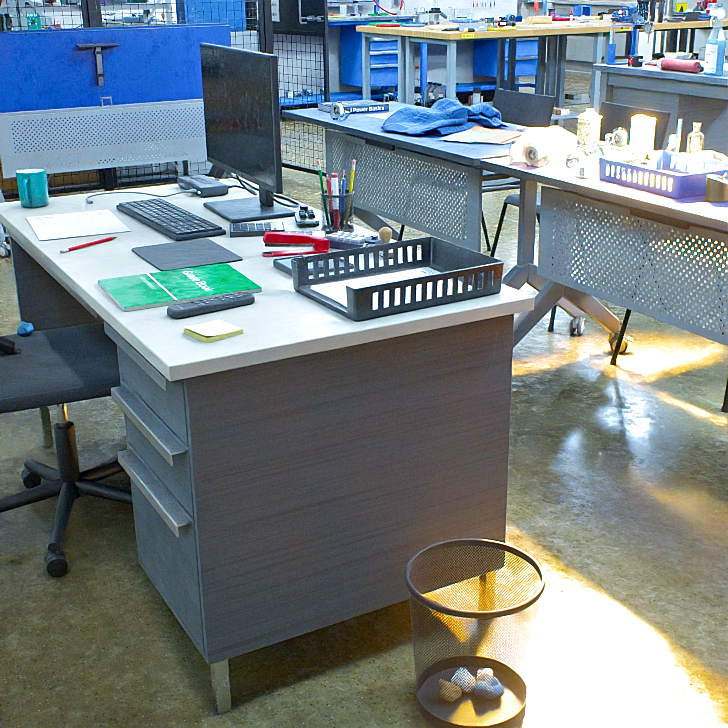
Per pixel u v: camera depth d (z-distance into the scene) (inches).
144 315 78.11
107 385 96.29
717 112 209.12
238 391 72.22
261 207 110.81
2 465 121.18
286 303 80.52
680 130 131.53
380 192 172.18
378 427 79.05
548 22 330.57
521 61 425.29
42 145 220.49
